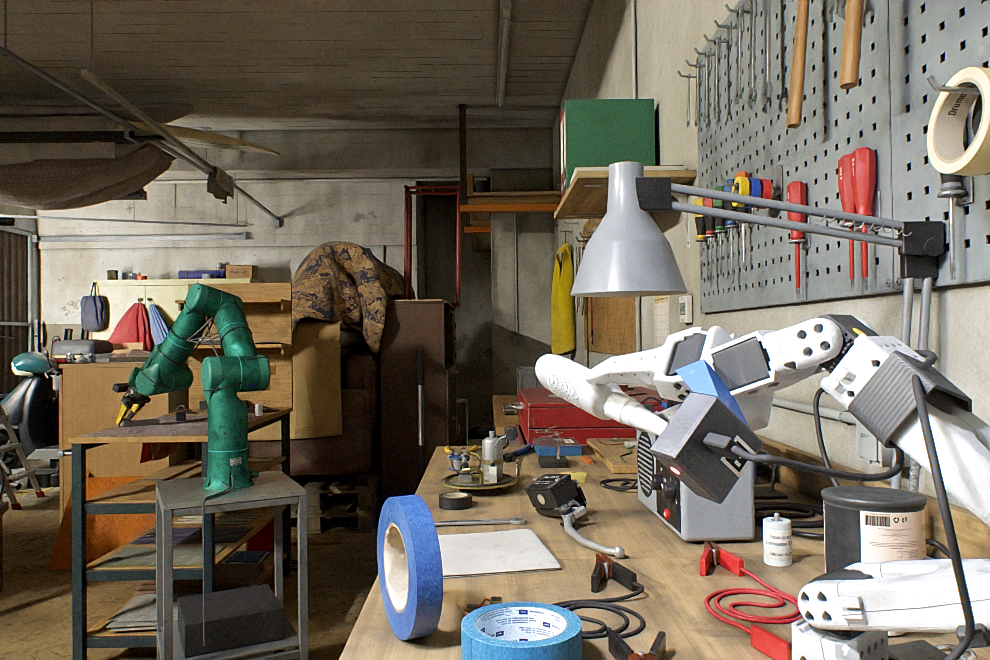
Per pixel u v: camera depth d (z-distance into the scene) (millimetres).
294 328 4392
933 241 890
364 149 6143
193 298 2666
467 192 5467
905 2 977
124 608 2875
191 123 5917
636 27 2755
